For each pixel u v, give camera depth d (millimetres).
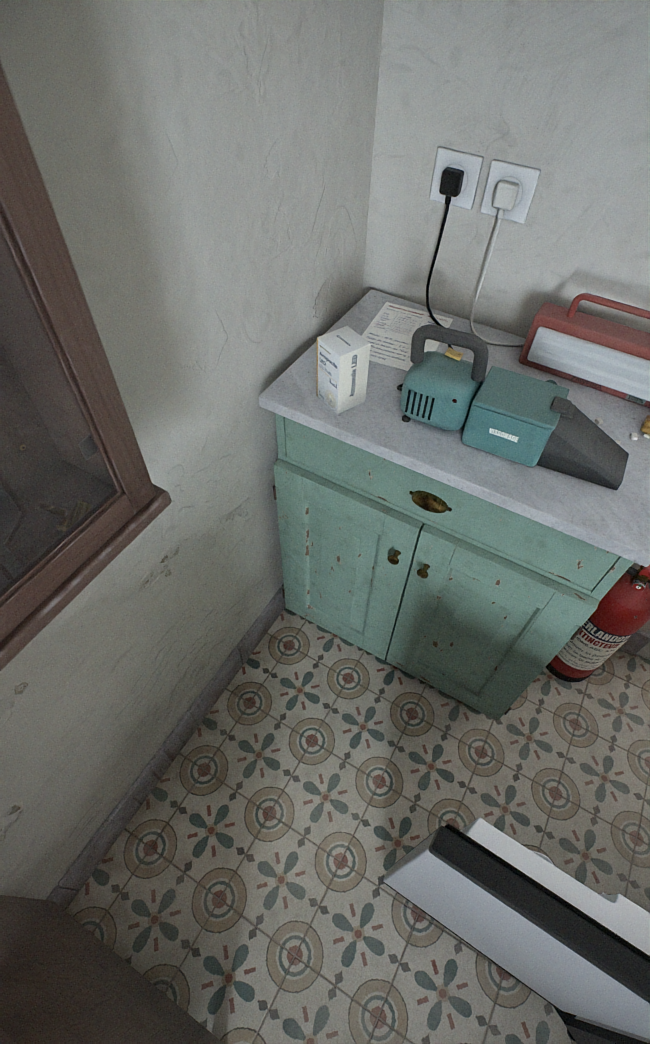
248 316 874
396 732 1453
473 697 1370
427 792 1364
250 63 656
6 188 338
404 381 858
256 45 652
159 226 639
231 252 771
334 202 957
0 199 339
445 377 832
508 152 895
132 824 1300
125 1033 732
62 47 465
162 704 1212
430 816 1331
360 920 1199
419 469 868
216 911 1201
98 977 865
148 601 973
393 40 868
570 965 756
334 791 1359
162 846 1274
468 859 706
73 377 449
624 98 779
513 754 1427
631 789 1383
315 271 1000
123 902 1206
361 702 1500
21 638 508
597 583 903
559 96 813
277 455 1191
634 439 901
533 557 927
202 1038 929
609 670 1581
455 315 1146
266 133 732
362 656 1584
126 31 508
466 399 827
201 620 1206
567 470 834
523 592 975
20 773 853
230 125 669
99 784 1106
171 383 777
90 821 1142
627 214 873
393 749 1425
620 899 723
